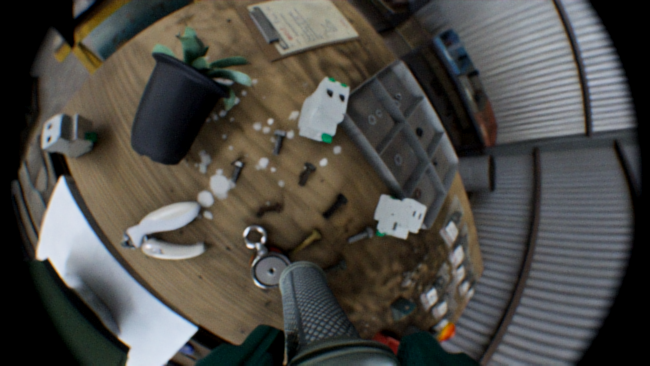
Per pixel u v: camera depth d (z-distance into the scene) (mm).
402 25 1668
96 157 137
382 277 358
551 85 790
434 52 1598
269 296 255
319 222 300
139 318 162
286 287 126
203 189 224
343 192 321
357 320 329
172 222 184
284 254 255
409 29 1649
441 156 463
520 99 1206
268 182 267
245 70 252
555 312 329
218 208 233
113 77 142
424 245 425
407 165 392
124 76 154
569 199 691
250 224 252
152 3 468
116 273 158
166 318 193
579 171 673
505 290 796
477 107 1385
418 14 1423
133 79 164
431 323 476
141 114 122
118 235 153
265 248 242
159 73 118
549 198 913
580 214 525
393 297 376
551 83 782
